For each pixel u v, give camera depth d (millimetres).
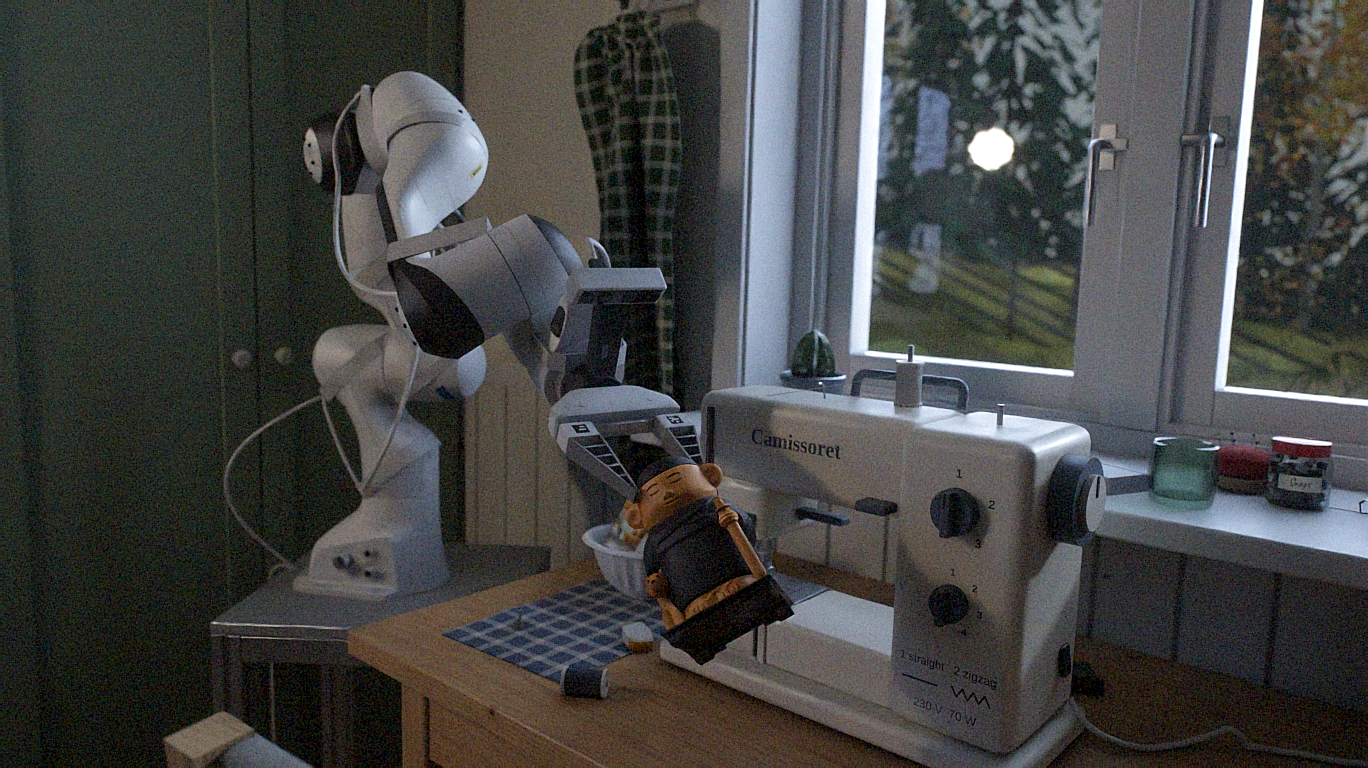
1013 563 781
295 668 1765
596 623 1154
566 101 1720
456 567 1528
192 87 1534
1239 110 1160
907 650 849
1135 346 1229
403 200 1021
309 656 1283
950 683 824
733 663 981
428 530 1427
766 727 911
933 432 825
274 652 1283
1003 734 798
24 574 1424
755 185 1468
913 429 839
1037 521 785
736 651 1001
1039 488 781
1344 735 926
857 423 897
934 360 1470
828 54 1508
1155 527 936
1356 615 993
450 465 1976
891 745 856
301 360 1717
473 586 1444
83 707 1508
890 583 1328
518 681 994
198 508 1609
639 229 1529
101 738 1532
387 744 1937
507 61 1819
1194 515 952
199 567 1620
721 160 1482
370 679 1892
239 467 1648
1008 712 796
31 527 1429
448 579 1465
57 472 1447
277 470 1700
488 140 1875
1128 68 1220
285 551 1727
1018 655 790
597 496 1746
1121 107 1248
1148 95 1196
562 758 872
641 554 1176
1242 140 1176
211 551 1632
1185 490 1059
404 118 1073
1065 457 810
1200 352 1209
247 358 1612
